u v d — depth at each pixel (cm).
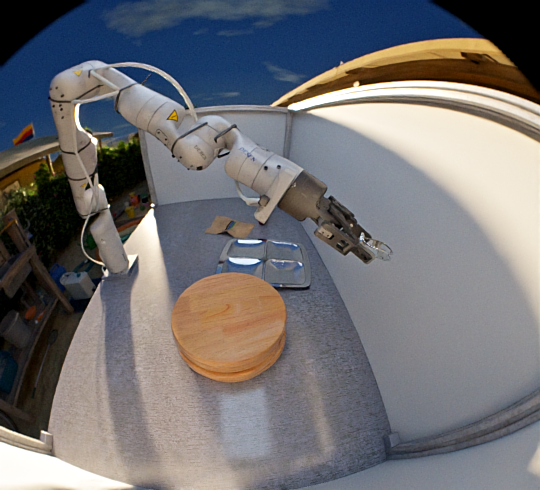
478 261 15.6
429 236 24.3
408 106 16.7
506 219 9.5
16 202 110.8
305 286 60.5
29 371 101.5
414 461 20.1
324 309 56.6
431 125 14.8
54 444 24.4
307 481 28.1
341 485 22.8
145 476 26.4
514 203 7.5
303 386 41.7
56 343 126.4
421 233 26.0
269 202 23.3
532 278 7.3
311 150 64.9
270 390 41.1
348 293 55.4
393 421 33.3
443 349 22.9
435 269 24.2
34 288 175.9
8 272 67.6
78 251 230.4
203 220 93.1
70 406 32.5
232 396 39.9
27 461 10.6
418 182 23.3
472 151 10.4
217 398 39.4
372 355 44.0
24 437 16.5
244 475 29.1
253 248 75.8
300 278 64.2
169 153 87.4
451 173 15.9
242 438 34.1
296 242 80.3
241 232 83.8
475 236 15.3
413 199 25.8
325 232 24.4
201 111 69.4
